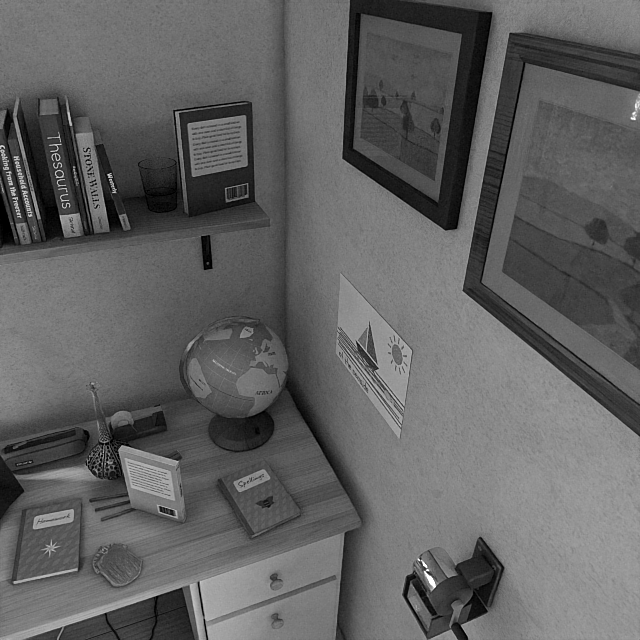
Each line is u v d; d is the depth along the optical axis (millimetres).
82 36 1094
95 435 1460
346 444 1360
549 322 635
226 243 1447
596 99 521
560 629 732
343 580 1590
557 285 613
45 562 1133
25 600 1078
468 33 655
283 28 1233
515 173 641
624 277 531
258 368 1284
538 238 627
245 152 1217
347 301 1189
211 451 1428
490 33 650
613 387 563
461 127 703
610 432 596
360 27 902
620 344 549
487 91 674
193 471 1370
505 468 783
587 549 659
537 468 719
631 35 488
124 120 1203
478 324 780
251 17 1196
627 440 577
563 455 670
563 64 541
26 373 1412
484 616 907
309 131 1211
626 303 534
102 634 1742
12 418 1461
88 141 1031
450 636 1033
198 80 1220
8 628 1031
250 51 1231
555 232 601
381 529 1252
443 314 858
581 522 661
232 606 1283
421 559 843
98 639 1728
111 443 1293
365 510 1323
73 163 1036
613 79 494
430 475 992
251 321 1329
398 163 874
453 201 758
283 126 1348
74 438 1377
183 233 1154
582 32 534
